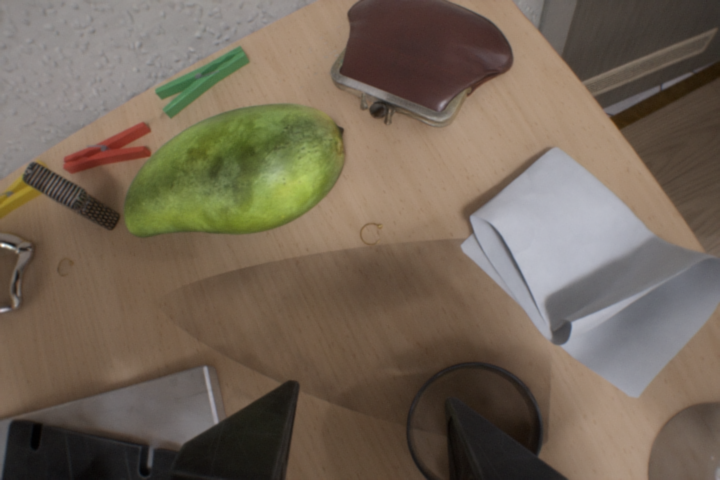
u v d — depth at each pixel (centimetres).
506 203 25.3
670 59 109.7
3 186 36.2
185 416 26.2
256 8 36.6
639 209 27.0
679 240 26.0
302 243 30.0
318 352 27.7
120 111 36.2
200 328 29.3
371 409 26.1
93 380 29.4
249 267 30.1
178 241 31.5
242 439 12.8
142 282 31.0
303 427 26.4
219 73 34.6
